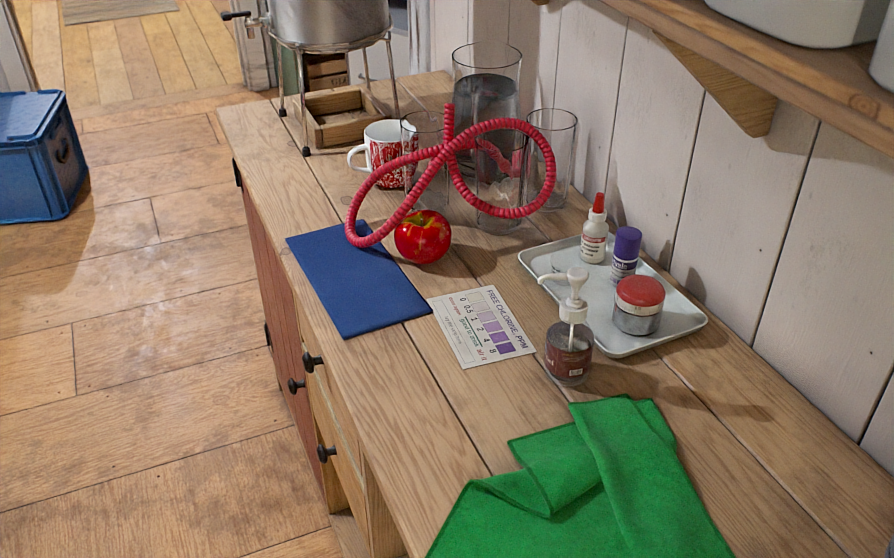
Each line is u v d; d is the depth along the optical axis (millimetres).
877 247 797
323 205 1297
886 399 832
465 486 828
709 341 1019
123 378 2117
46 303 2380
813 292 893
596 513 806
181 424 1982
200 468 1870
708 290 1070
